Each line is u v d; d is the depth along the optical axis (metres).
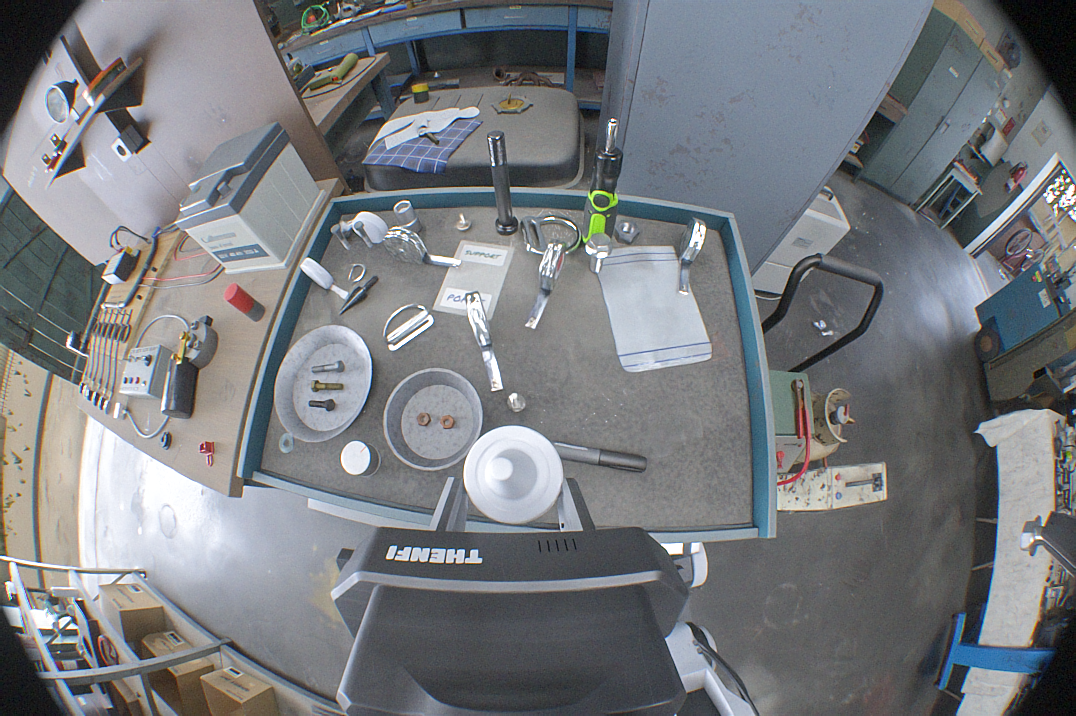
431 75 1.986
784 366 1.343
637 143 0.671
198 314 0.460
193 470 0.361
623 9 0.483
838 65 0.332
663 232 0.444
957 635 0.583
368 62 0.764
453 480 0.164
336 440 0.350
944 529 0.972
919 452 1.157
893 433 1.207
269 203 0.406
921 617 0.804
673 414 0.358
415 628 0.069
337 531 1.128
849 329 1.412
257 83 0.318
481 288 0.412
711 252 0.434
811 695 0.790
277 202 0.424
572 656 0.065
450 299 0.407
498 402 0.365
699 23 0.371
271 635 0.936
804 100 0.445
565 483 0.165
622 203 0.433
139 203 0.468
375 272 0.426
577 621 0.075
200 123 0.344
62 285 0.725
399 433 0.338
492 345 0.382
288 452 0.342
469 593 0.083
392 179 0.758
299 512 1.146
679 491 0.330
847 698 0.728
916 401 1.259
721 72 0.457
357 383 0.360
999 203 1.053
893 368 1.331
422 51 1.866
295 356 0.361
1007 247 1.451
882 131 1.426
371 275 0.425
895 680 0.680
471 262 0.426
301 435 0.324
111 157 0.283
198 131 0.359
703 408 0.360
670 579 0.091
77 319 0.927
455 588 0.084
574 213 0.455
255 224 0.388
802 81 0.406
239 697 0.584
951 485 1.057
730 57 0.419
